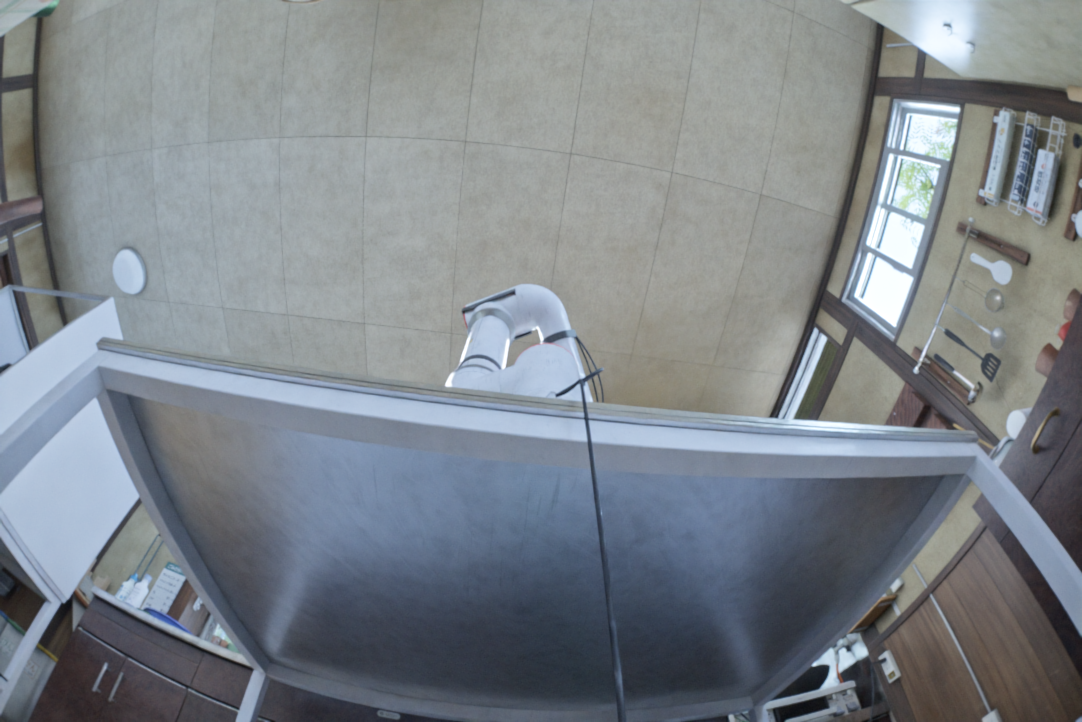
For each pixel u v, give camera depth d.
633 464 0.535
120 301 2.225
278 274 2.186
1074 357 0.503
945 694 0.872
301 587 0.767
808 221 2.038
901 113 1.540
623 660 0.886
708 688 1.020
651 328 2.339
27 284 1.817
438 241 2.125
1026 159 0.797
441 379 2.488
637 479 0.604
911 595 1.233
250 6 1.497
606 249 2.144
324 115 1.811
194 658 1.057
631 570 0.706
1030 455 0.604
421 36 1.661
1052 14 0.348
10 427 0.316
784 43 1.619
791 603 0.801
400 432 0.514
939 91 1.206
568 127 1.873
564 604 0.756
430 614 0.784
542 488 0.611
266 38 1.594
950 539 1.121
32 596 1.376
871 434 0.578
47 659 0.934
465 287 2.237
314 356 2.423
